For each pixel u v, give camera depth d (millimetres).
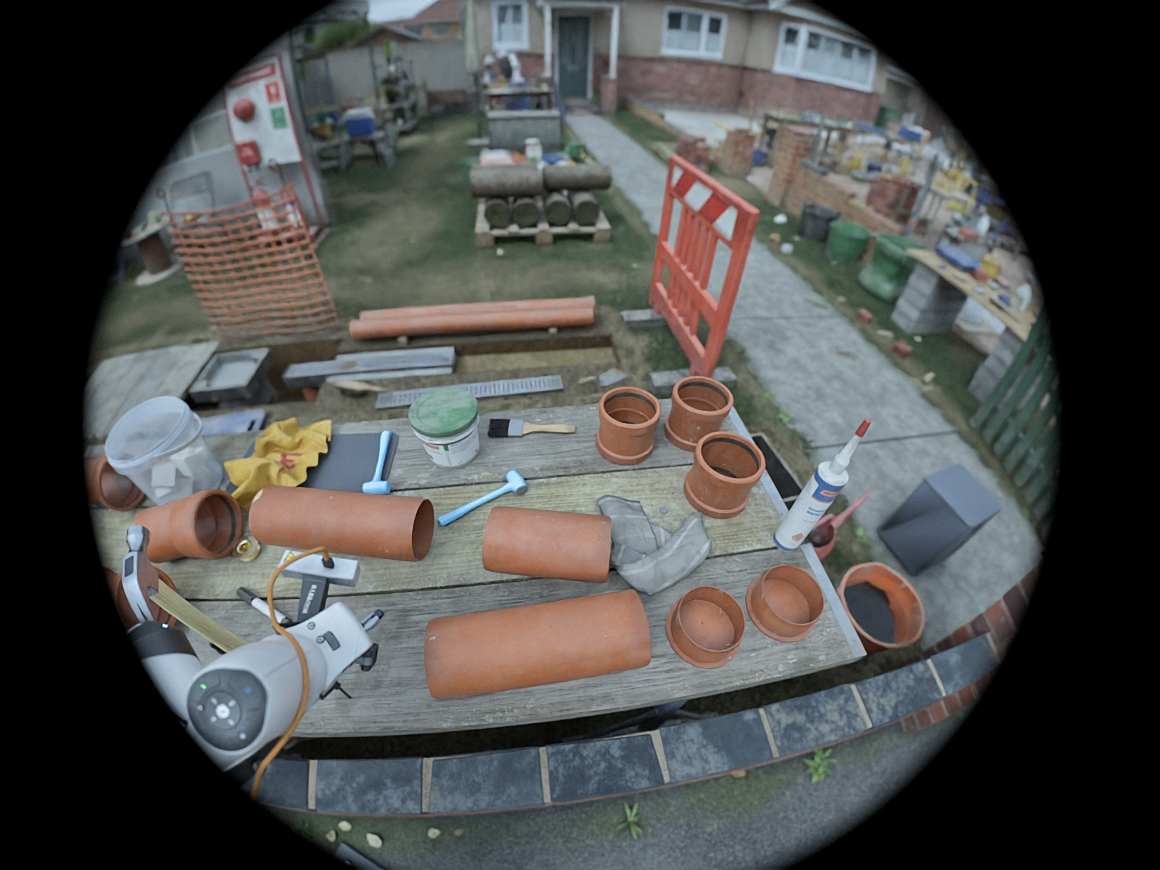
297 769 695
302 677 355
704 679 629
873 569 1344
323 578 472
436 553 776
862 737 1159
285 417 2141
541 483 896
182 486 800
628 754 753
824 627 683
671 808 1057
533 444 976
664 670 639
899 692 809
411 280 3244
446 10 44982
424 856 947
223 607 676
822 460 1994
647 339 2703
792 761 1129
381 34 11080
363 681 612
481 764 735
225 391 2242
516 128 6429
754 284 3323
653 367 2499
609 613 574
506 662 534
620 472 921
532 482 897
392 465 923
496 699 605
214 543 758
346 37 19824
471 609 703
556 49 9941
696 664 640
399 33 11107
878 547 1652
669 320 2557
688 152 5809
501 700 604
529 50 9814
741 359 2560
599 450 954
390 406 2185
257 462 825
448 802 685
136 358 2545
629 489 889
